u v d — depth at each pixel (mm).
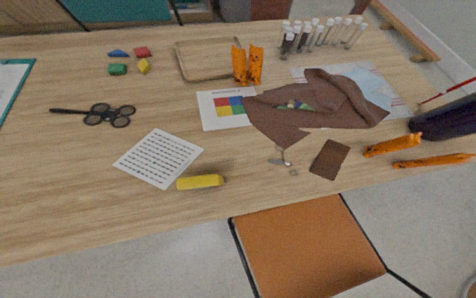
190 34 458
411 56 1596
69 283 779
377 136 359
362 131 362
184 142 325
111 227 262
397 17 1760
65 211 267
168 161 308
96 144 315
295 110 371
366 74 419
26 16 1275
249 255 489
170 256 844
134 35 443
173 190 290
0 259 238
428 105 403
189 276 815
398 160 338
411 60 1562
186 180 233
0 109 329
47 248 246
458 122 286
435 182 1089
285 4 1121
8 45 403
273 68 423
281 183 305
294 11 1787
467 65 1387
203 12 1509
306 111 372
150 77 388
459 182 1098
